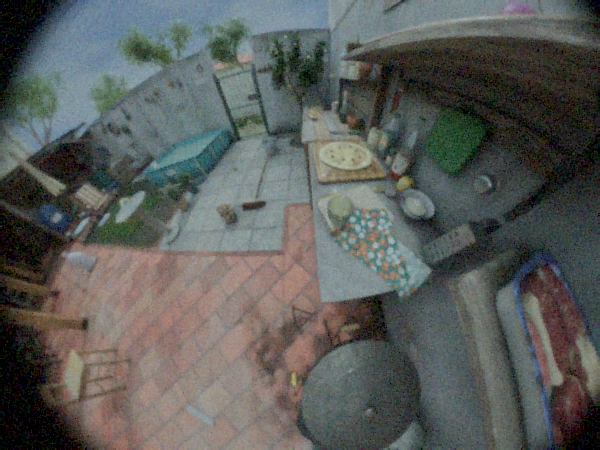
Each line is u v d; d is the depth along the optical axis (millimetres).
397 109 574
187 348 639
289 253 1251
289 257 1227
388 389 239
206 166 2004
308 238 1348
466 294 115
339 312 939
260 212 1547
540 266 90
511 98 122
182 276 1029
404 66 375
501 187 200
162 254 1146
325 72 1973
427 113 399
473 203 288
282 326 867
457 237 263
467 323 98
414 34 109
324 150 701
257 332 823
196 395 415
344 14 752
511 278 111
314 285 1075
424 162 480
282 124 2791
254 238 1341
